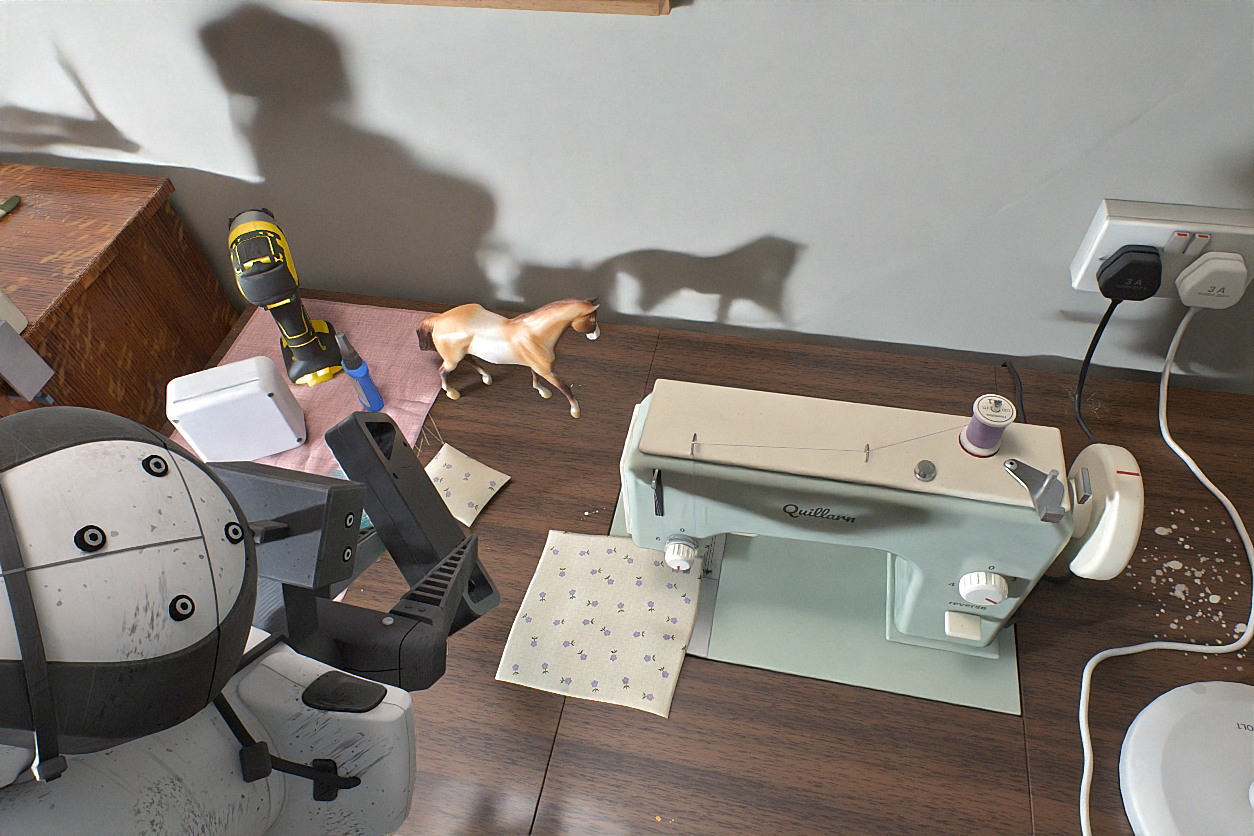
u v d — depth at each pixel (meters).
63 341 0.862
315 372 0.934
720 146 0.793
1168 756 0.625
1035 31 0.650
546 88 0.783
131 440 0.236
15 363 0.782
